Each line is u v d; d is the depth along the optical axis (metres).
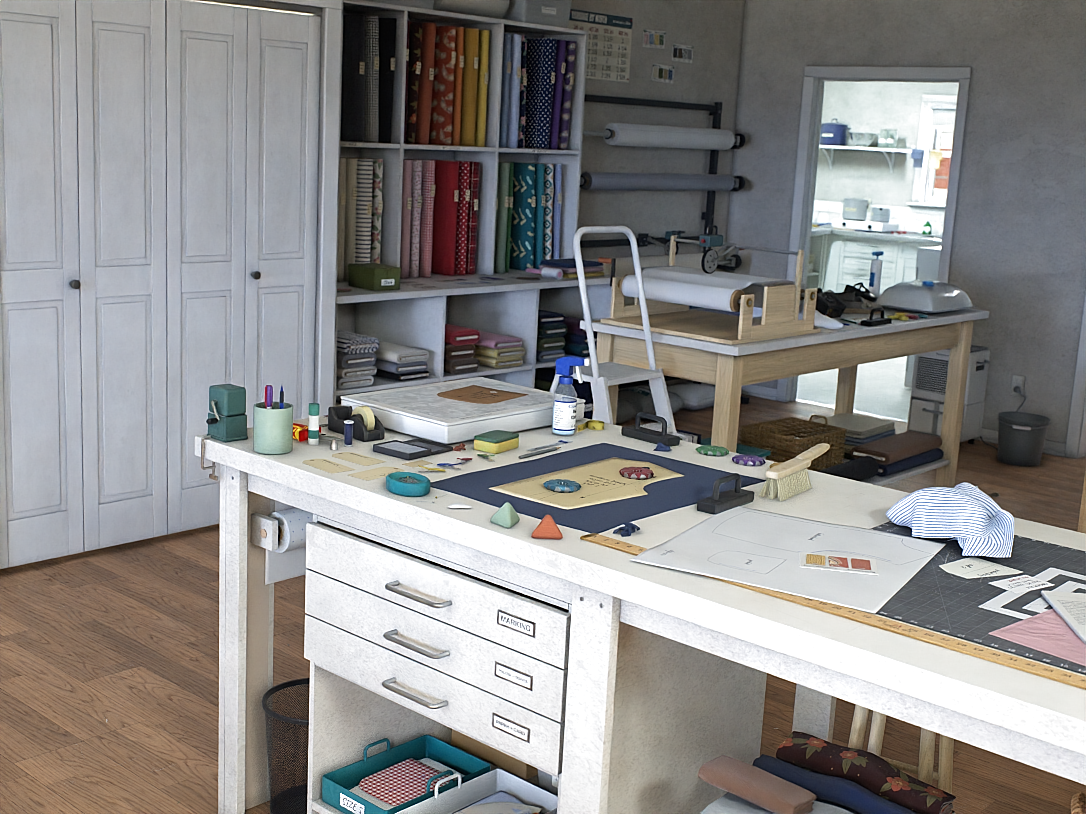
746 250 8.839
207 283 5.223
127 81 4.835
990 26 7.592
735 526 2.544
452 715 2.632
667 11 8.075
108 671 4.018
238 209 5.270
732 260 8.561
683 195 8.500
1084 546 2.531
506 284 6.508
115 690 3.889
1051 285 7.524
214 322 5.279
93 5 4.690
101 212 4.847
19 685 3.889
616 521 2.535
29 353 4.735
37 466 4.830
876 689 2.015
